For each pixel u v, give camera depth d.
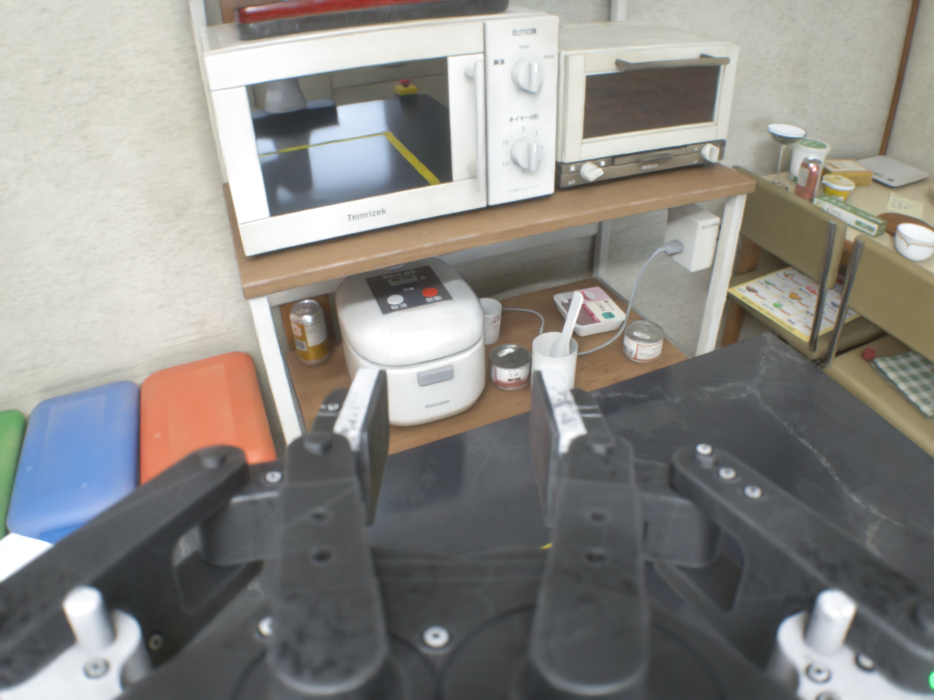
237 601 0.644
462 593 0.080
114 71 1.023
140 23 0.998
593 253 1.677
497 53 0.846
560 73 0.933
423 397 1.137
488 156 0.930
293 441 0.117
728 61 0.960
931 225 1.441
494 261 1.570
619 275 1.755
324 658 0.059
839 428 0.822
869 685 0.069
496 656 0.070
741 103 1.593
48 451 1.103
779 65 1.571
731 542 0.684
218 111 0.750
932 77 1.660
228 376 1.282
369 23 0.816
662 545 0.111
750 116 1.628
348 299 1.170
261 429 1.161
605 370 1.323
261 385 1.503
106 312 1.255
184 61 1.064
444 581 0.082
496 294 1.627
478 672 0.067
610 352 1.374
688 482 0.106
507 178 0.960
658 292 1.852
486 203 0.972
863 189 1.630
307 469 0.107
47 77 0.978
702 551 0.109
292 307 1.322
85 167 1.090
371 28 0.798
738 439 0.818
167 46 1.038
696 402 0.883
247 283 0.838
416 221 0.976
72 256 1.166
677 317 1.944
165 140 1.126
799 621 0.081
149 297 1.278
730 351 0.978
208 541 0.109
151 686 0.063
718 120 1.078
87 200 1.123
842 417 0.840
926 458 0.763
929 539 0.657
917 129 1.768
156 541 0.089
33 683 0.067
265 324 0.893
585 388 1.278
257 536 0.110
